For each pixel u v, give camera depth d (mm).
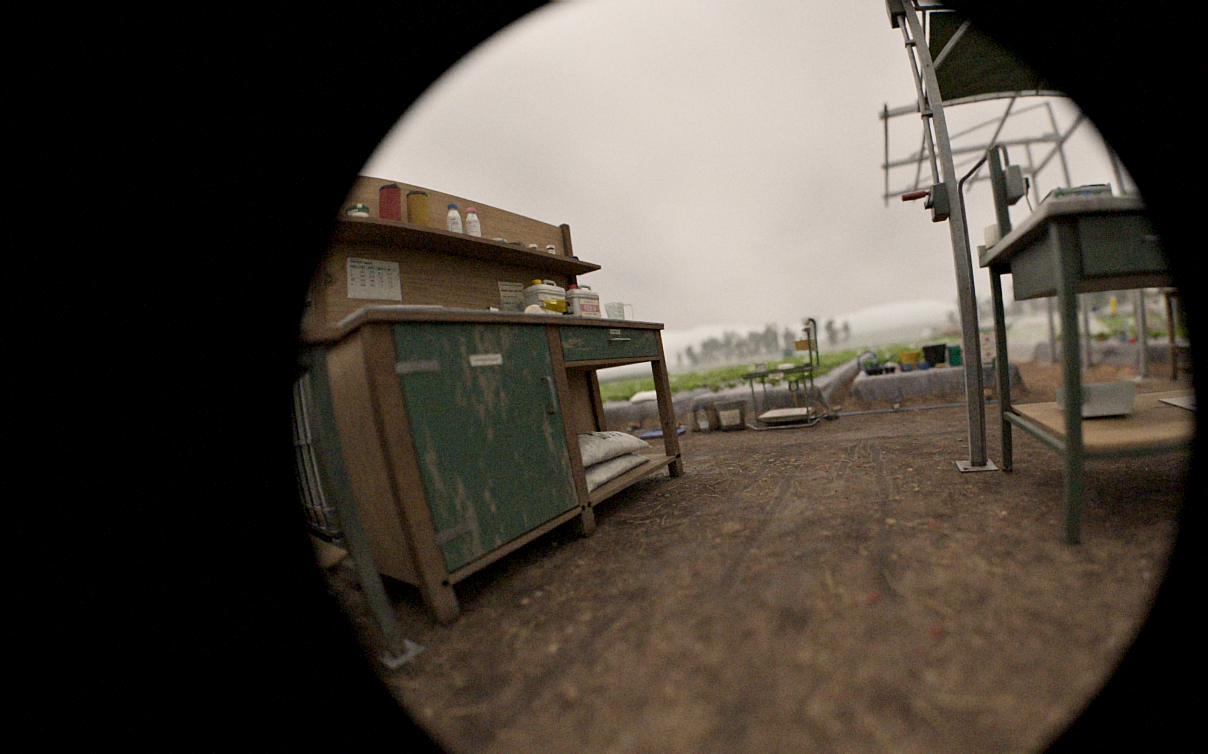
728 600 967
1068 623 670
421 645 860
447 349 1036
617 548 1360
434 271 1466
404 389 917
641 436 3668
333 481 724
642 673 743
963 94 2160
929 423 2643
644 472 1884
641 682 718
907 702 588
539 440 1325
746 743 561
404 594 1132
